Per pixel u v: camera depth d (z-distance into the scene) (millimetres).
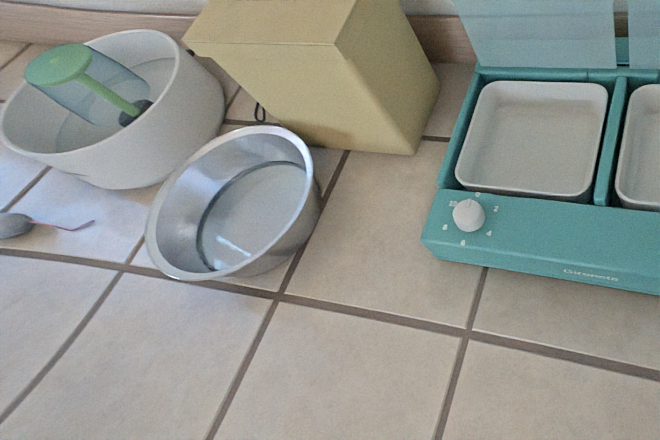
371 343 451
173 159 594
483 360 419
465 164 473
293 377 453
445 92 584
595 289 426
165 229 521
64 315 549
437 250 446
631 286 402
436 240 429
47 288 573
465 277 461
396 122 503
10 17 791
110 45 650
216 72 703
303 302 490
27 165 685
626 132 436
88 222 607
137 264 562
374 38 454
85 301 553
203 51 456
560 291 433
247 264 460
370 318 465
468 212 419
